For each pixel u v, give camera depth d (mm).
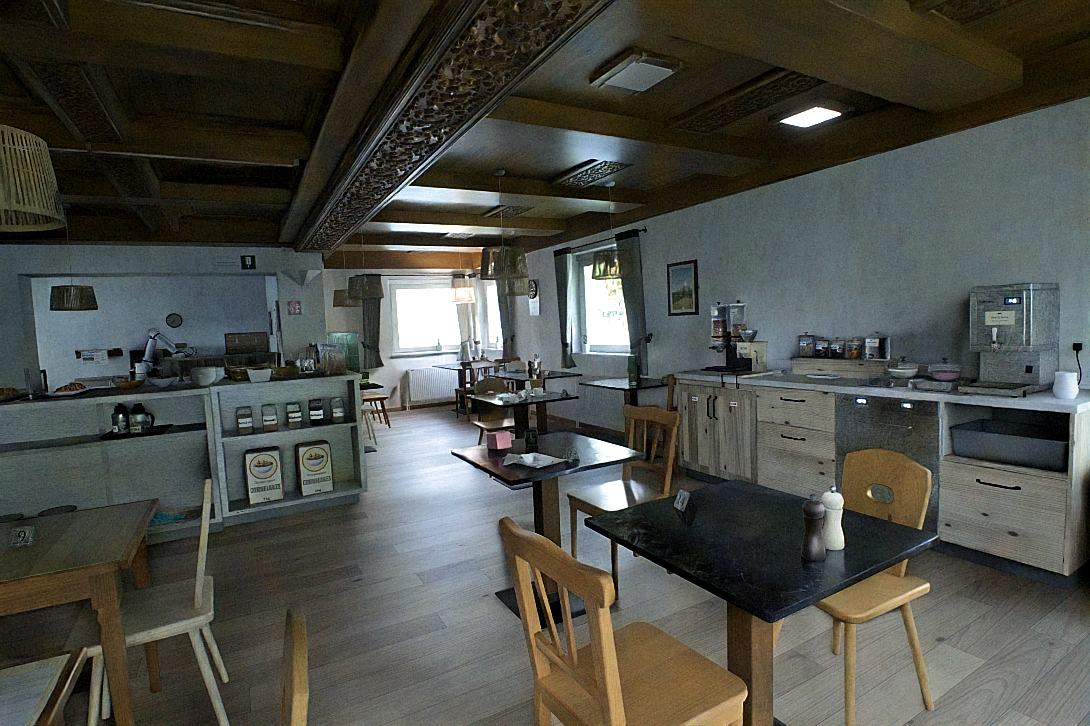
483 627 2483
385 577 3035
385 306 9141
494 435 2686
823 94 3289
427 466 5469
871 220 3697
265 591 2918
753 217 4544
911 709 1811
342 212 5160
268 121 3826
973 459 2776
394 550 3407
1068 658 2003
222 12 2465
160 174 4823
